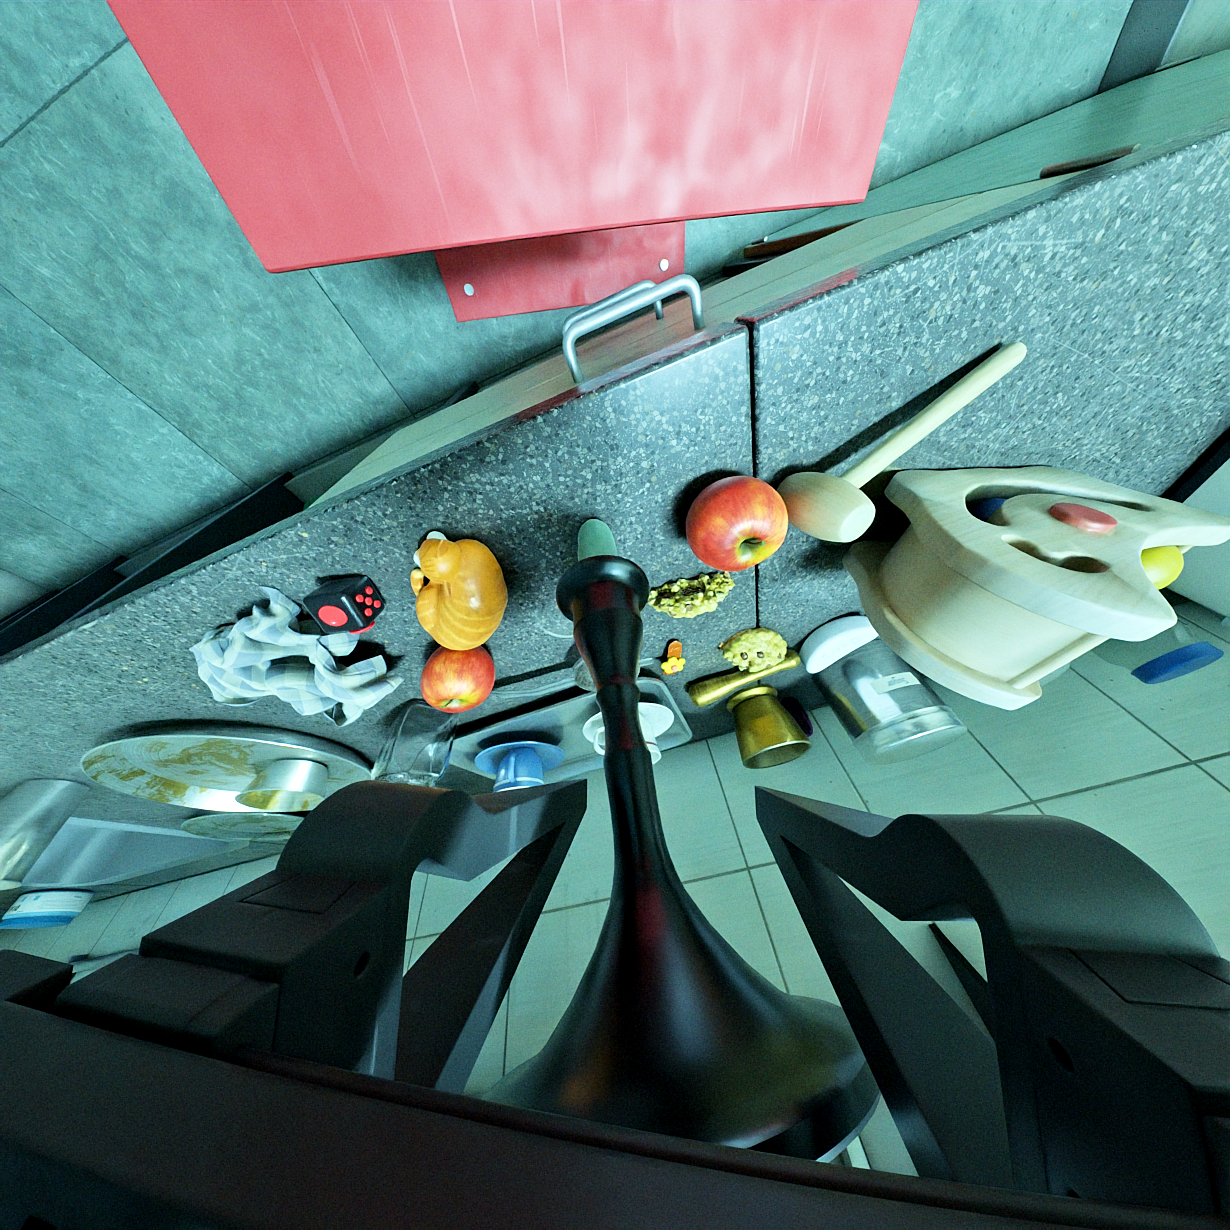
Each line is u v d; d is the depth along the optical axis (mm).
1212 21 488
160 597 231
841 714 428
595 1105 54
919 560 213
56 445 756
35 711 293
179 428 776
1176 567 206
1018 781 438
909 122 613
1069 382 220
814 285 183
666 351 190
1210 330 208
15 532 873
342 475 860
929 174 499
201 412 762
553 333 765
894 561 242
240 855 707
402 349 743
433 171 189
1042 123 510
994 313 184
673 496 238
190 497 888
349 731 402
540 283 693
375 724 399
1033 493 245
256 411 778
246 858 730
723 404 198
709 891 467
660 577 295
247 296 643
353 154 180
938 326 185
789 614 366
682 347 184
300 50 155
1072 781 421
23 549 908
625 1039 63
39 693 278
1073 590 149
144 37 145
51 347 642
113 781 369
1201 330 207
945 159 590
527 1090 64
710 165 203
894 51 182
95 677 275
